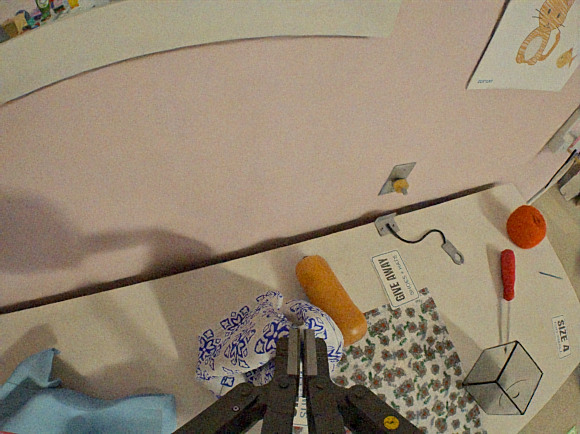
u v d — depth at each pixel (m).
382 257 0.433
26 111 0.137
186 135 0.220
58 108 0.149
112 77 0.152
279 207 0.370
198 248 0.391
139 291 0.367
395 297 0.400
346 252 0.433
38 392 0.231
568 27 0.199
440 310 0.397
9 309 0.342
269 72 0.196
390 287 0.408
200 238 0.370
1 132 0.136
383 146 0.326
